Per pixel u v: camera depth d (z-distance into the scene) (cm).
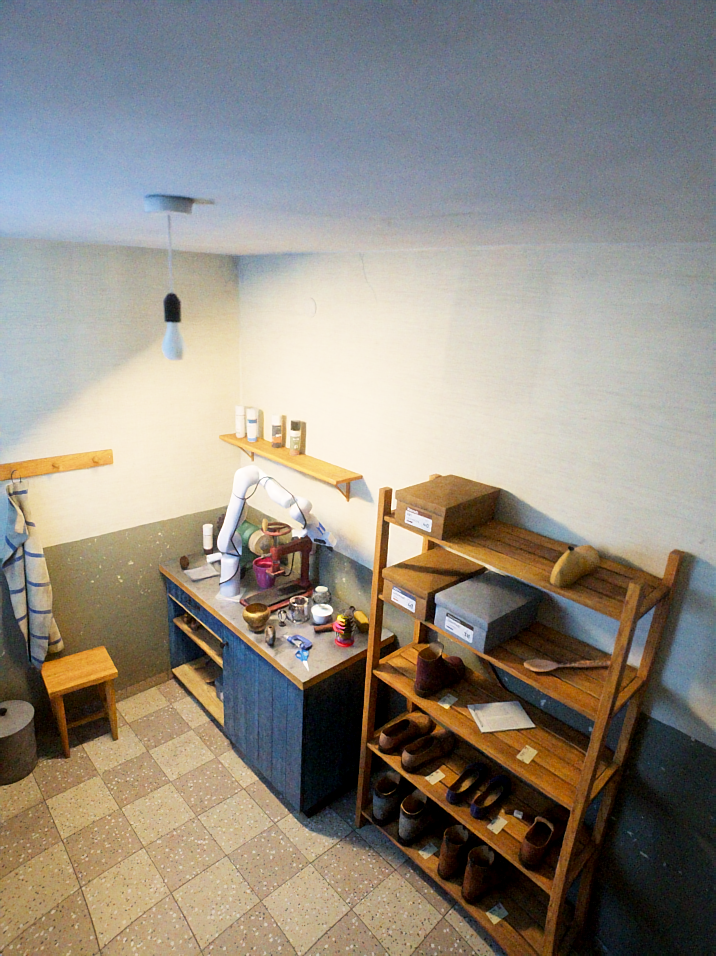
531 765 178.5
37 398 249.2
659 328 154.3
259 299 289.8
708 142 64.3
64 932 205.1
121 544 294.9
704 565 156.2
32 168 94.2
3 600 261.8
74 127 68.9
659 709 172.5
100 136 72.5
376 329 232.8
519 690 211.6
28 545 253.3
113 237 221.6
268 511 320.4
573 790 169.1
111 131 70.0
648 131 60.3
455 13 38.4
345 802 262.1
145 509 298.8
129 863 226.9
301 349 271.8
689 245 144.7
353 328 242.7
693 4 39.8
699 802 168.5
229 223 161.5
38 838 235.6
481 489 197.5
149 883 219.6
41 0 42.2
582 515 180.8
